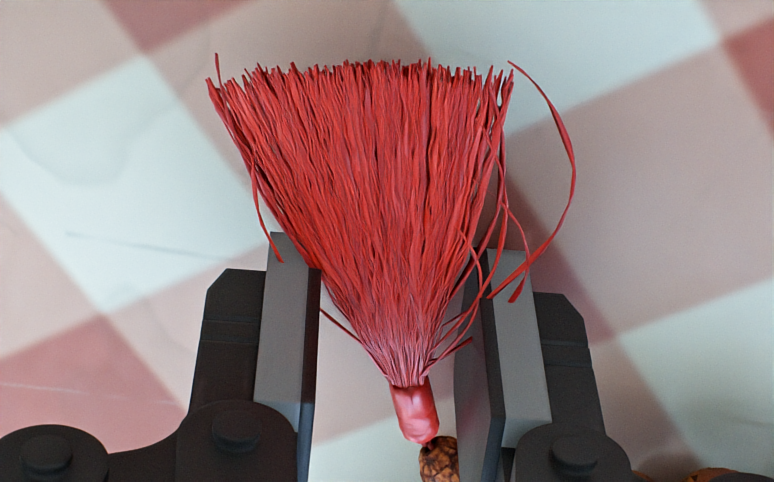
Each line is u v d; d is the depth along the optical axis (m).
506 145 0.200
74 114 0.209
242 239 0.216
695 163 0.197
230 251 0.217
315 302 0.188
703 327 0.211
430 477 0.214
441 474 0.214
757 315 0.208
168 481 0.165
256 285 0.197
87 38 0.201
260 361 0.177
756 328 0.210
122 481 0.165
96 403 0.239
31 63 0.205
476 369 0.190
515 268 0.199
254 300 0.194
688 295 0.208
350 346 0.223
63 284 0.226
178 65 0.201
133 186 0.214
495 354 0.183
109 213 0.217
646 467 0.227
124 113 0.207
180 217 0.215
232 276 0.198
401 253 0.191
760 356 0.212
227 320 0.191
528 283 0.196
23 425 0.244
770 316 0.208
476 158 0.182
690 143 0.195
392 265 0.192
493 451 0.176
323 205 0.188
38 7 0.200
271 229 0.214
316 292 0.190
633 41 0.188
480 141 0.181
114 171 0.213
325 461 0.237
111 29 0.200
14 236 0.222
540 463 0.166
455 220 0.186
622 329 0.213
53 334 0.232
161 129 0.208
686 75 0.190
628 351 0.215
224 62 0.200
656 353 0.215
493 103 0.177
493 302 0.192
